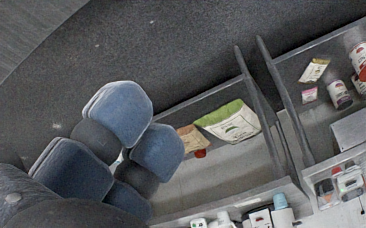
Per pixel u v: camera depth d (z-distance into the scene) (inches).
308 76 58.42
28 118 76.07
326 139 70.94
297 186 49.23
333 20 59.96
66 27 52.31
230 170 83.82
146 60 64.83
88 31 54.46
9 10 12.20
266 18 58.25
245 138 73.75
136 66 66.01
